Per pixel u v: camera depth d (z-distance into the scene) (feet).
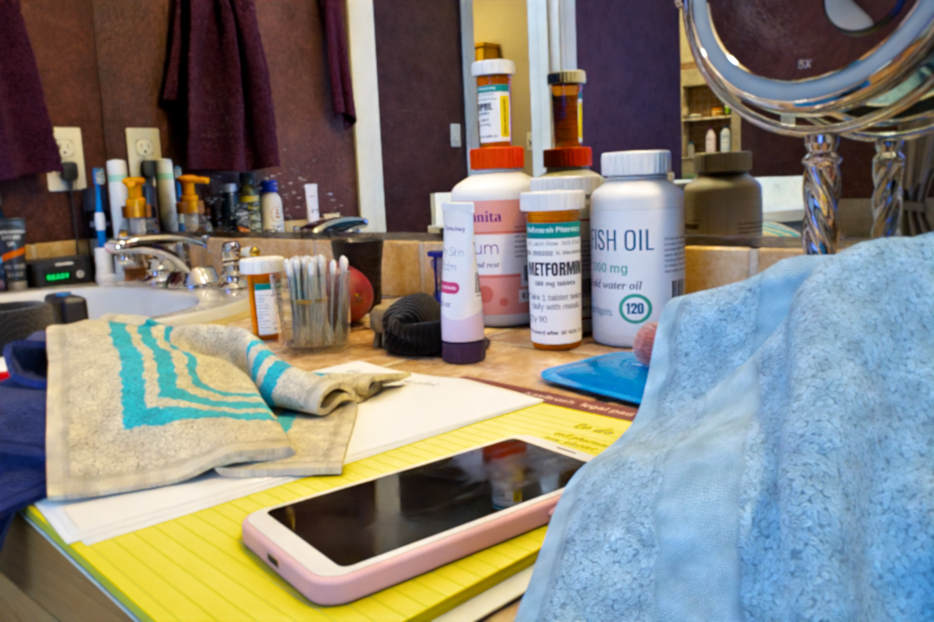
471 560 0.944
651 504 0.761
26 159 4.343
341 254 2.933
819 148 1.811
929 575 0.617
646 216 2.096
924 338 0.750
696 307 1.059
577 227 2.165
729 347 1.002
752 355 0.901
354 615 0.830
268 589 0.892
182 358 1.474
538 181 2.371
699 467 0.749
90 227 4.679
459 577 0.904
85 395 1.298
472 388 1.724
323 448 1.332
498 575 0.918
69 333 1.506
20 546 1.215
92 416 1.270
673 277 2.145
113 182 4.467
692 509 0.722
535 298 2.197
